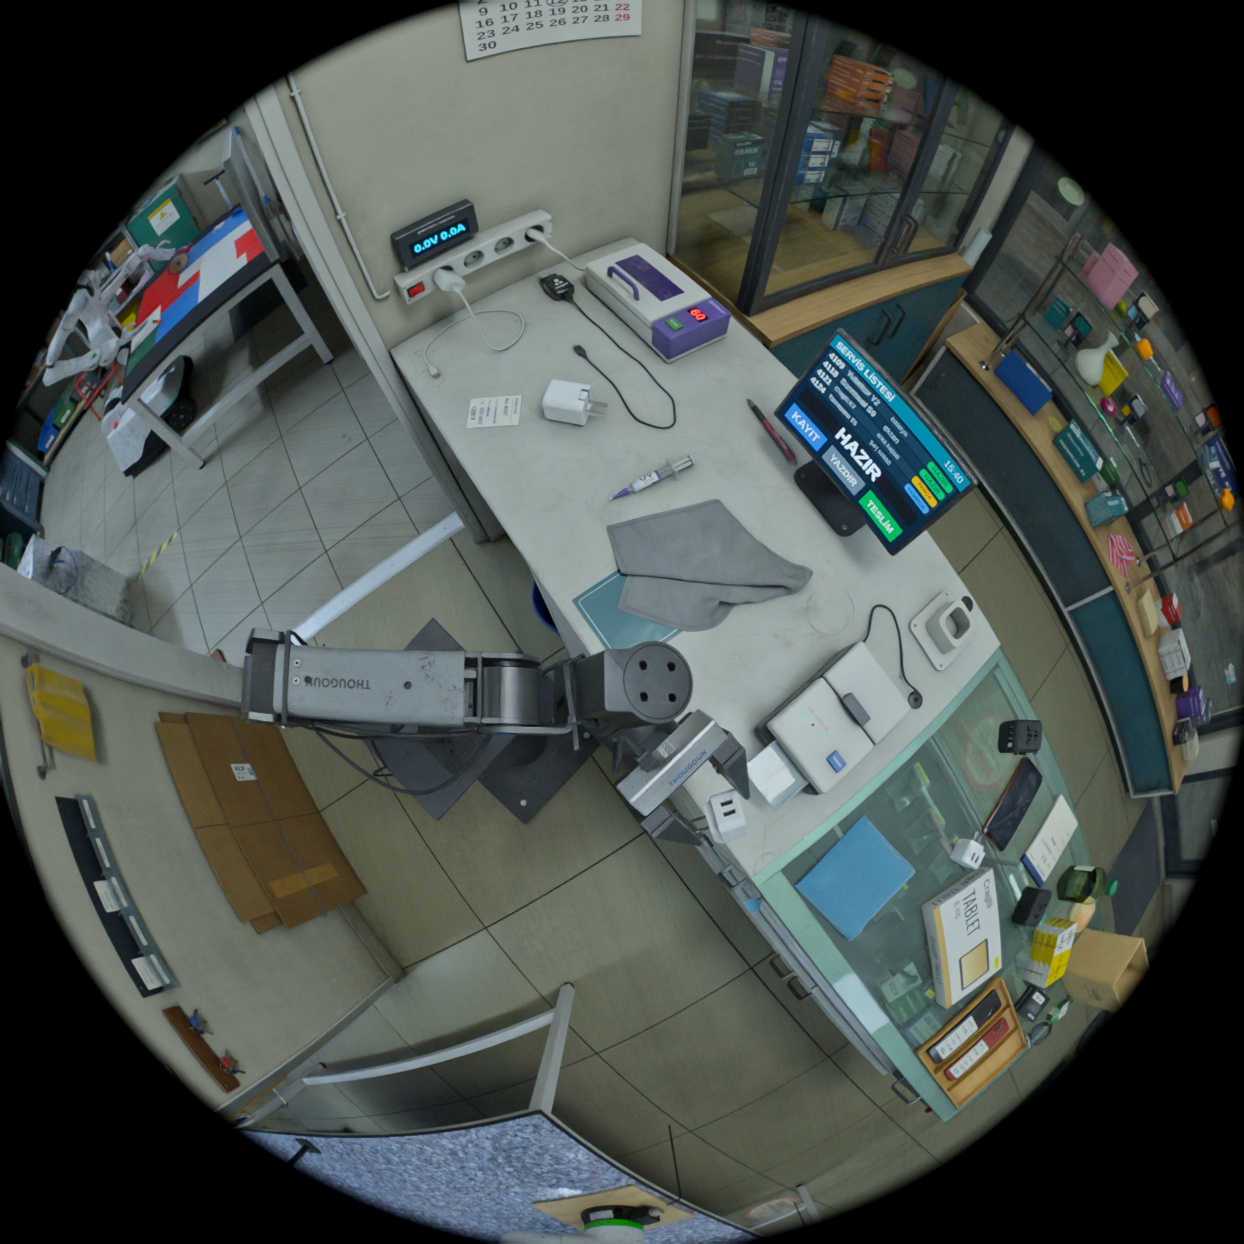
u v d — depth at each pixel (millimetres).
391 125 428
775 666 736
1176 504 1938
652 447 816
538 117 552
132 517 1860
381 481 1854
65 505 1925
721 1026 1401
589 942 1487
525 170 662
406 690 418
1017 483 1600
